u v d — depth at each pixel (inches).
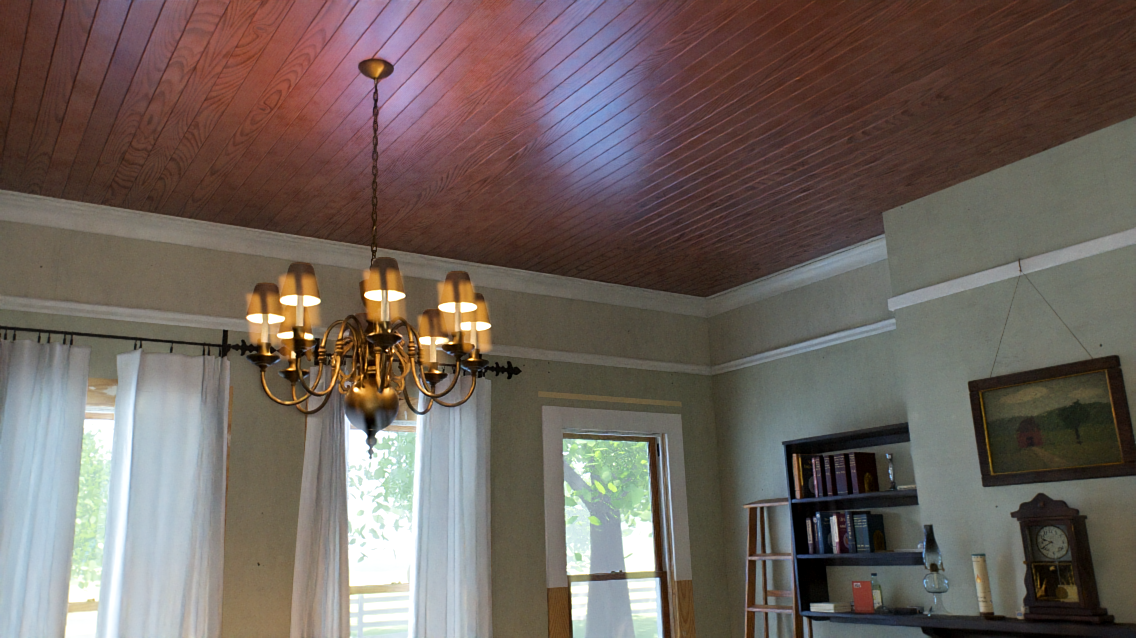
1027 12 132.75
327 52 136.08
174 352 194.61
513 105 153.77
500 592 222.60
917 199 202.53
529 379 240.01
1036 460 174.44
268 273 209.00
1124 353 164.14
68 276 187.07
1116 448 163.11
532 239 219.24
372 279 116.94
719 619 256.27
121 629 173.01
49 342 179.43
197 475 187.77
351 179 181.29
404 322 128.42
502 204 196.84
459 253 227.65
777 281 253.47
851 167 184.16
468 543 216.79
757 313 261.45
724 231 218.47
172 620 181.21
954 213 194.65
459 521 216.71
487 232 213.44
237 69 140.01
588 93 150.66
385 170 177.69
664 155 175.27
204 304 200.00
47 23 127.20
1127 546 160.70
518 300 243.49
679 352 269.65
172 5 123.82
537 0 125.08
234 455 196.55
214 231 202.03
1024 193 182.40
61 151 165.53
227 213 196.69
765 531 250.69
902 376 201.02
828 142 172.35
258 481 198.02
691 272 249.85
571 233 216.07
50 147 163.87
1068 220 174.71
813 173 186.39
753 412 258.83
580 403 246.98
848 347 233.74
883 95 155.19
